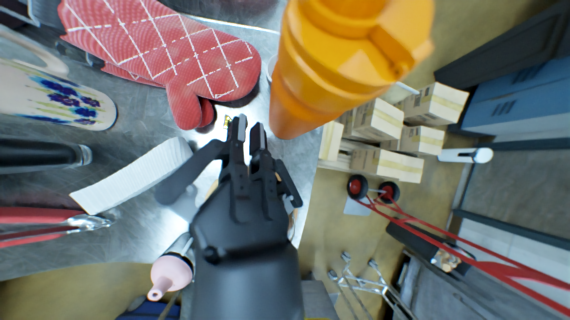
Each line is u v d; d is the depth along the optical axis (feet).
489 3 4.147
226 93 0.659
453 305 3.396
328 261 4.320
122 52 0.562
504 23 4.290
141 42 0.562
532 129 3.880
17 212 0.667
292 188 0.442
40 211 0.682
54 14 0.536
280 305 0.172
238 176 0.295
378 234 4.493
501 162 4.431
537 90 3.410
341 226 4.228
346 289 4.609
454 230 4.834
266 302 0.165
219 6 0.635
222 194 0.272
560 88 3.277
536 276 1.448
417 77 4.121
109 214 0.755
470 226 4.550
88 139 0.701
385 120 2.316
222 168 0.357
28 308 3.345
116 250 0.782
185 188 0.221
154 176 0.642
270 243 0.295
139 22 0.559
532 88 3.453
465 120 4.066
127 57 0.570
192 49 0.606
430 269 3.782
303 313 0.204
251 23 0.729
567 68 3.313
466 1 4.048
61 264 0.756
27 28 0.645
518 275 1.375
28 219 0.651
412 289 4.162
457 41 4.173
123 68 0.585
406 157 2.877
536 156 4.124
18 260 0.733
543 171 4.038
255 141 0.445
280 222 0.352
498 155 4.490
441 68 3.991
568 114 3.230
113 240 0.774
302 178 0.894
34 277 3.278
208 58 0.613
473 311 3.111
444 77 4.008
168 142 0.633
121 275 3.507
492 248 4.240
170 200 0.196
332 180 4.026
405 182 4.434
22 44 0.564
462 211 4.793
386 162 2.578
